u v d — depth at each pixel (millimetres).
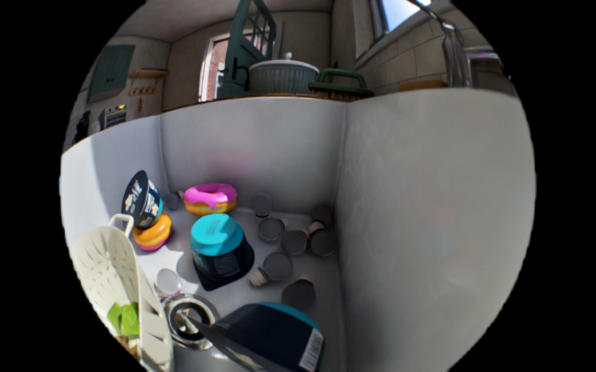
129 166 202
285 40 1336
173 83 1520
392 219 101
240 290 175
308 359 55
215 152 306
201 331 75
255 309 92
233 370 64
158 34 698
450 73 65
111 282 63
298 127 280
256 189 332
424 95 61
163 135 293
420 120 70
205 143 299
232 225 210
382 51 299
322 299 173
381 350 52
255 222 317
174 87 1550
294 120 276
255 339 60
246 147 299
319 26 1219
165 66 1341
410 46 172
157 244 191
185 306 126
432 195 62
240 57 789
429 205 63
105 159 124
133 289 90
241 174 321
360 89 307
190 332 92
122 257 97
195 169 323
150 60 956
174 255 200
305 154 299
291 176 317
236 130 287
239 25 582
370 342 70
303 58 1436
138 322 51
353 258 168
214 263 173
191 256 210
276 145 295
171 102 1645
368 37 502
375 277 106
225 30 1196
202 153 308
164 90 1551
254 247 255
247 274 203
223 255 177
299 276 209
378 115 133
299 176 316
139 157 232
